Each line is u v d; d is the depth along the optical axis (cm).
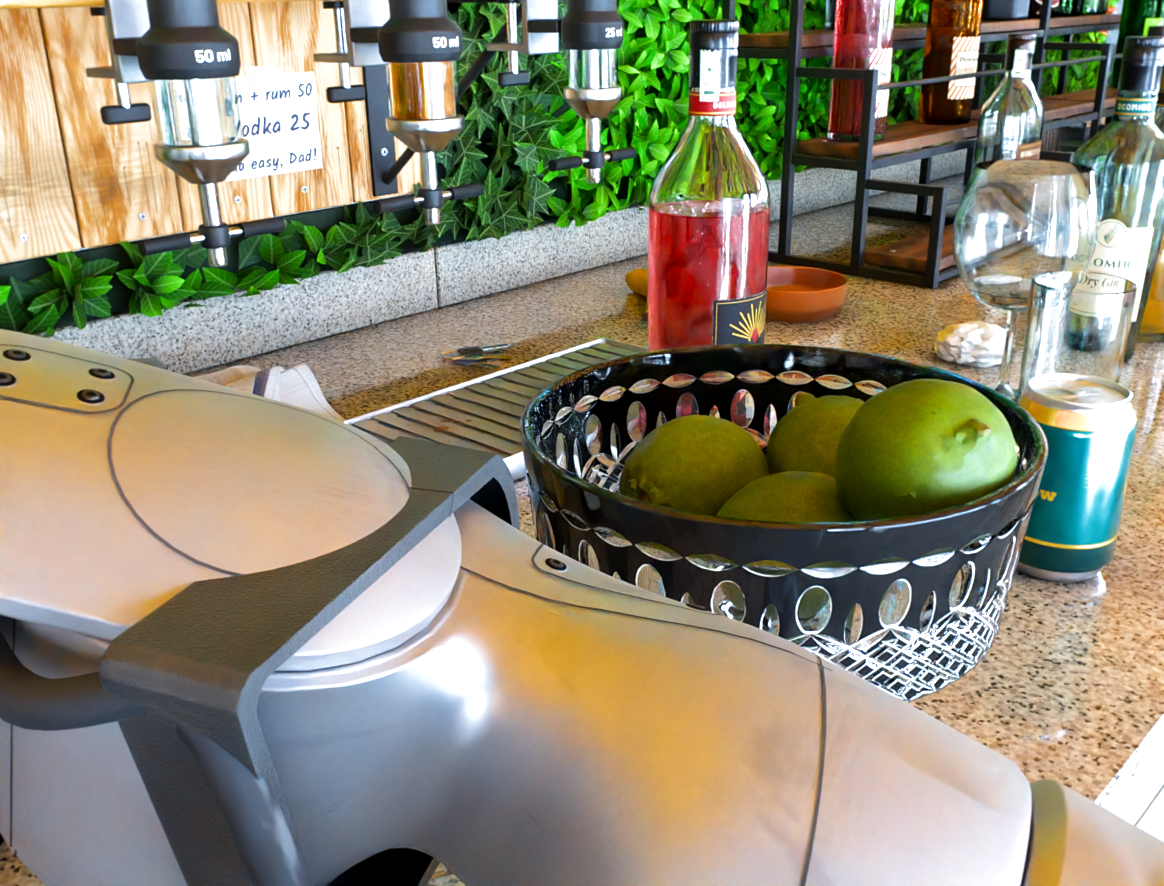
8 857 47.1
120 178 97.8
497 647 16.2
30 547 13.7
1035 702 55.9
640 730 15.1
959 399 39.7
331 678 14.5
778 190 169.0
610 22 85.8
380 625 15.0
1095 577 67.4
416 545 16.2
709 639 16.6
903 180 195.4
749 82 151.7
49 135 92.7
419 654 15.4
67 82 92.6
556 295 131.7
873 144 135.6
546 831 15.6
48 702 12.9
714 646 16.4
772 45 137.8
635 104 137.4
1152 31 147.3
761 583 37.2
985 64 190.9
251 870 12.9
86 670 14.0
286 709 14.3
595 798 15.0
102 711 12.8
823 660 17.2
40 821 15.7
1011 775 15.8
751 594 37.5
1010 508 38.7
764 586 37.3
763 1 153.9
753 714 15.2
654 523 37.7
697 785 14.5
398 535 15.7
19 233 93.0
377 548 15.3
